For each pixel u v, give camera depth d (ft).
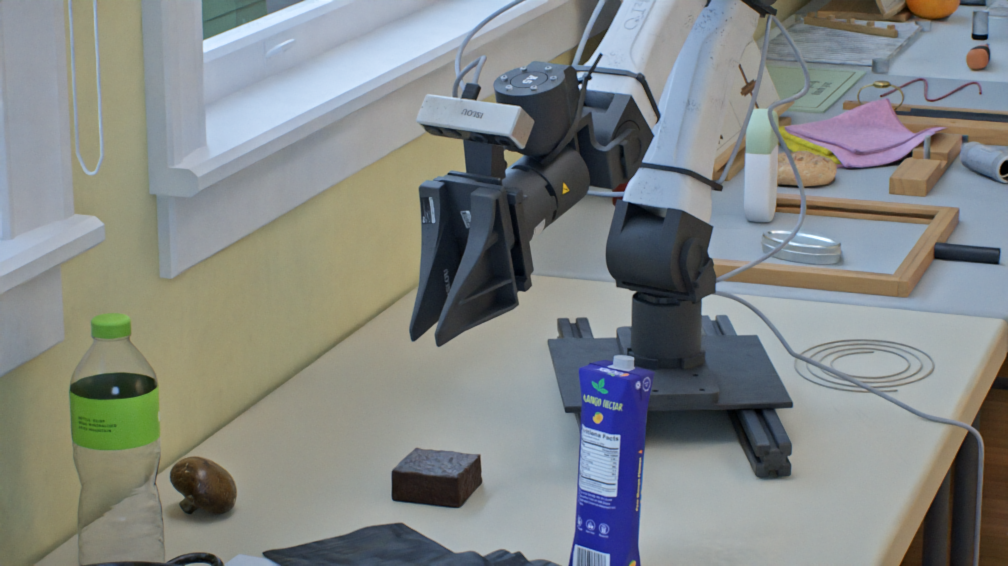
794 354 7.294
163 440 6.902
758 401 7.004
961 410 7.373
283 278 7.582
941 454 7.051
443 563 6.094
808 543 6.327
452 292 6.222
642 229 7.065
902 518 6.524
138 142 6.597
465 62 8.800
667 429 7.163
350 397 7.443
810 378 7.612
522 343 7.959
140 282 6.682
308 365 7.828
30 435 6.192
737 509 6.555
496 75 9.128
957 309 8.329
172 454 6.964
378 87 7.777
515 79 6.451
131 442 5.930
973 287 8.573
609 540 6.032
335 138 7.741
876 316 8.242
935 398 7.428
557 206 6.483
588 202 9.725
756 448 6.733
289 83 7.721
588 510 6.046
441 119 6.270
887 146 10.398
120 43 6.451
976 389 7.624
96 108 6.361
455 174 6.331
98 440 5.918
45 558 6.242
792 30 13.181
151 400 5.950
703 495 6.654
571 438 7.091
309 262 7.761
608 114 6.660
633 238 7.063
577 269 8.796
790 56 12.461
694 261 7.067
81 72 6.269
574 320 8.201
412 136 8.371
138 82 6.566
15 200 5.943
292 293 7.657
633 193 7.106
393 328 8.117
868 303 8.419
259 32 7.775
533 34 9.491
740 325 8.145
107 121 6.423
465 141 6.316
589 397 5.990
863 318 8.220
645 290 7.186
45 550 6.319
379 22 8.656
